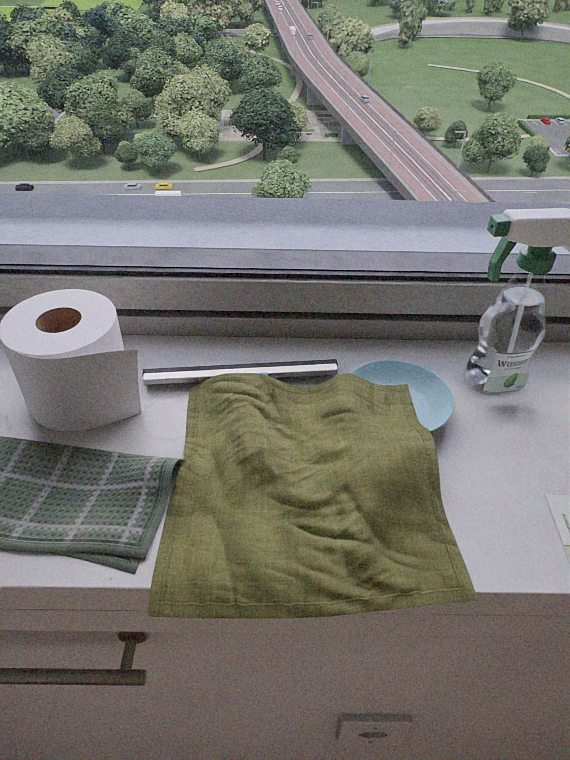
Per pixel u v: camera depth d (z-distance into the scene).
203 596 0.464
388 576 0.475
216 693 0.670
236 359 0.686
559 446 0.591
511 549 0.500
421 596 0.466
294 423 0.606
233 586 0.468
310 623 0.506
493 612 0.491
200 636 0.569
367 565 0.475
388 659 0.604
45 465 0.557
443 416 0.599
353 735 0.737
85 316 0.573
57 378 0.542
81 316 0.574
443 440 0.594
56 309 0.584
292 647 0.586
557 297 0.681
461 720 0.727
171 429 0.599
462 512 0.528
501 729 0.749
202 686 0.656
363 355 0.696
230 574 0.475
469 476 0.559
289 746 0.800
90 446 0.579
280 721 0.732
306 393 0.641
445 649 0.587
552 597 0.473
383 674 0.631
